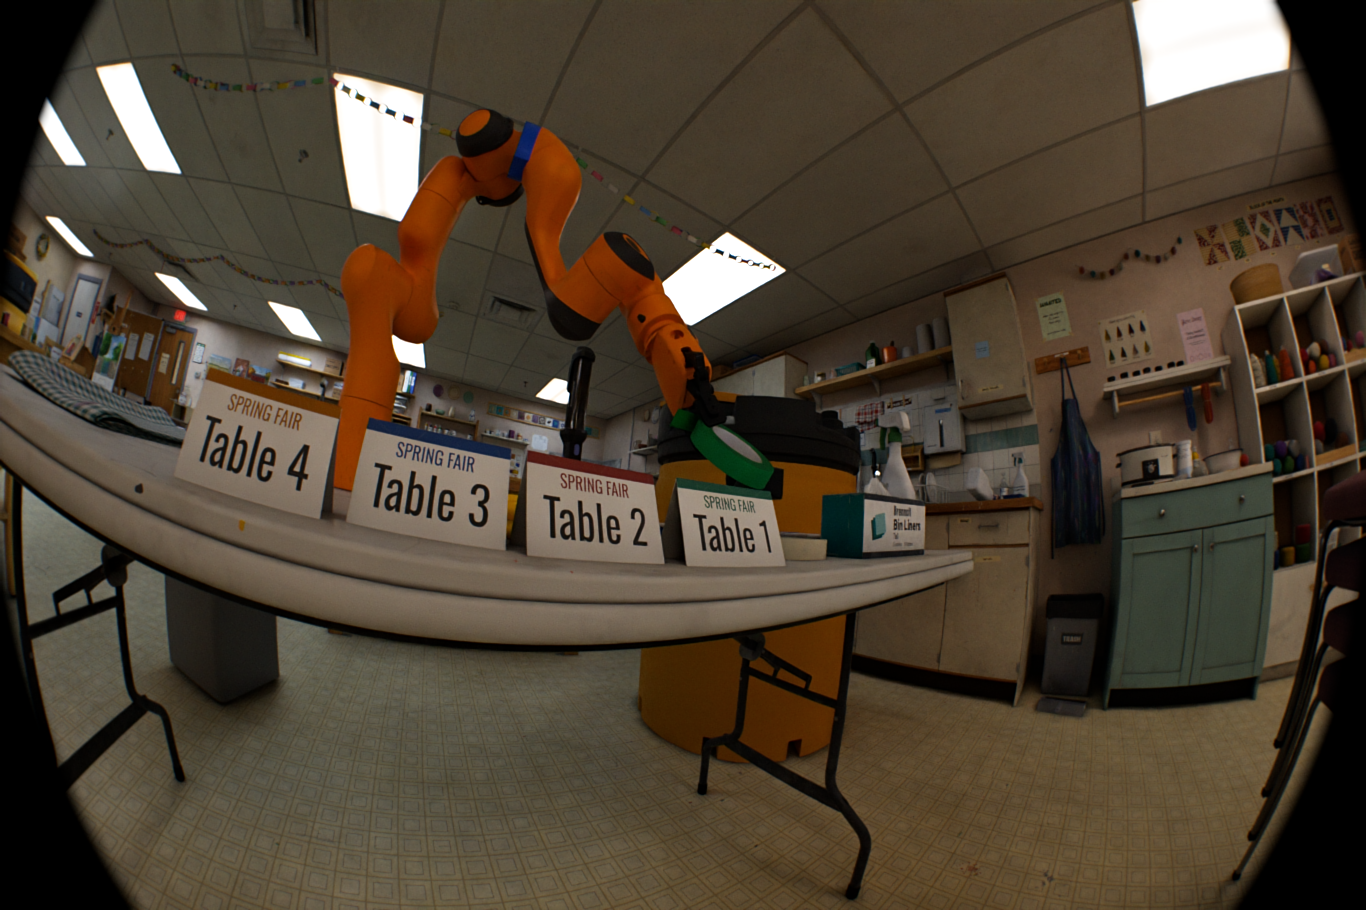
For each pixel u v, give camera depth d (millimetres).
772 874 615
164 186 884
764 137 1617
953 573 564
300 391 4137
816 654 1254
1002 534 1486
